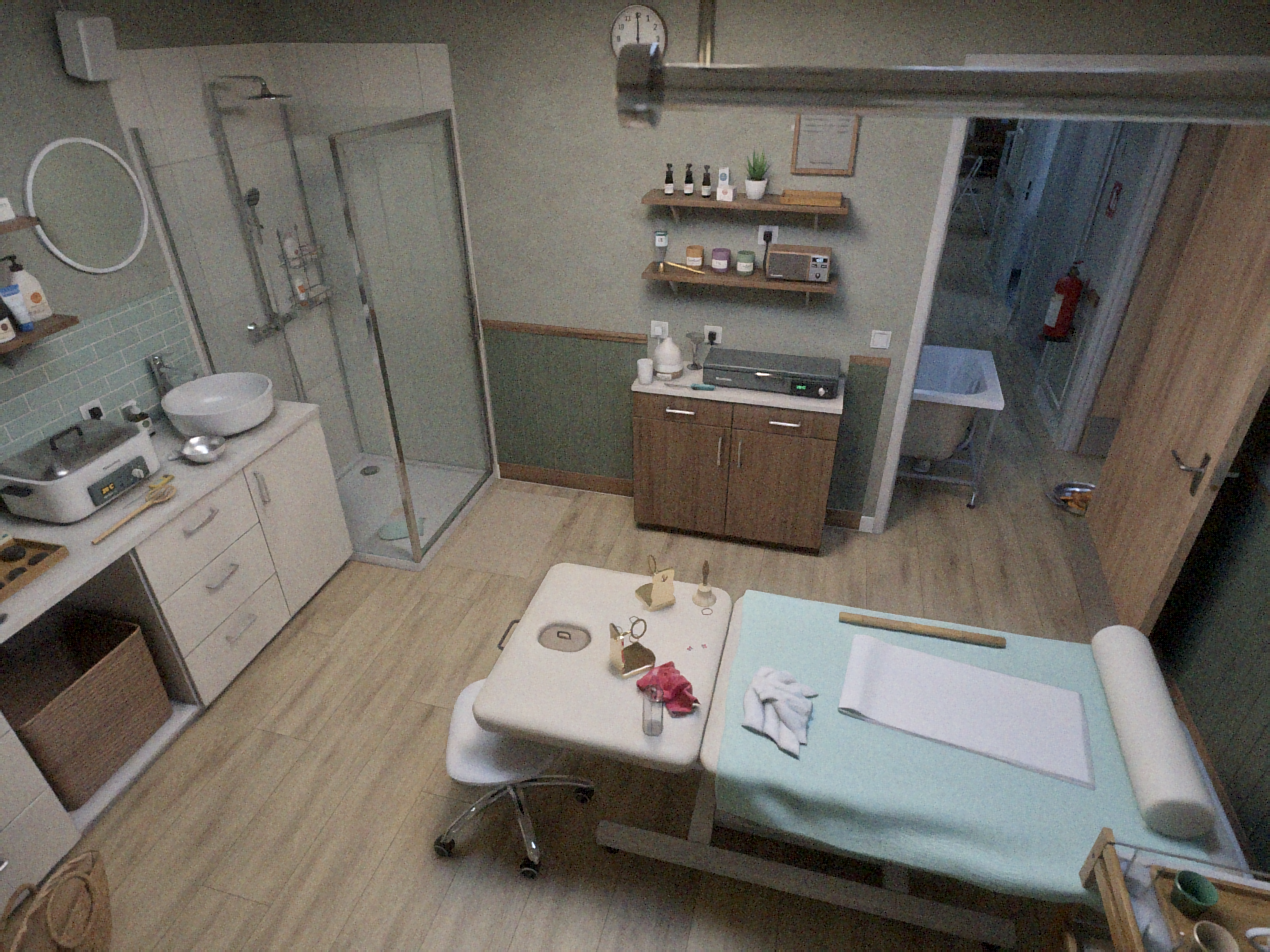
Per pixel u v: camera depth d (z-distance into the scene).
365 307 2.910
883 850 1.855
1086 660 2.262
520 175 3.400
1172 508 2.614
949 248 8.489
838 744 2.006
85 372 2.746
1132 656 2.082
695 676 2.219
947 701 2.121
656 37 2.959
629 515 4.006
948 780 1.911
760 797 1.938
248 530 2.904
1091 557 3.338
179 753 2.727
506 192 3.457
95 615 2.604
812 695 2.139
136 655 2.555
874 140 2.959
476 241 3.620
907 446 4.094
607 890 2.295
